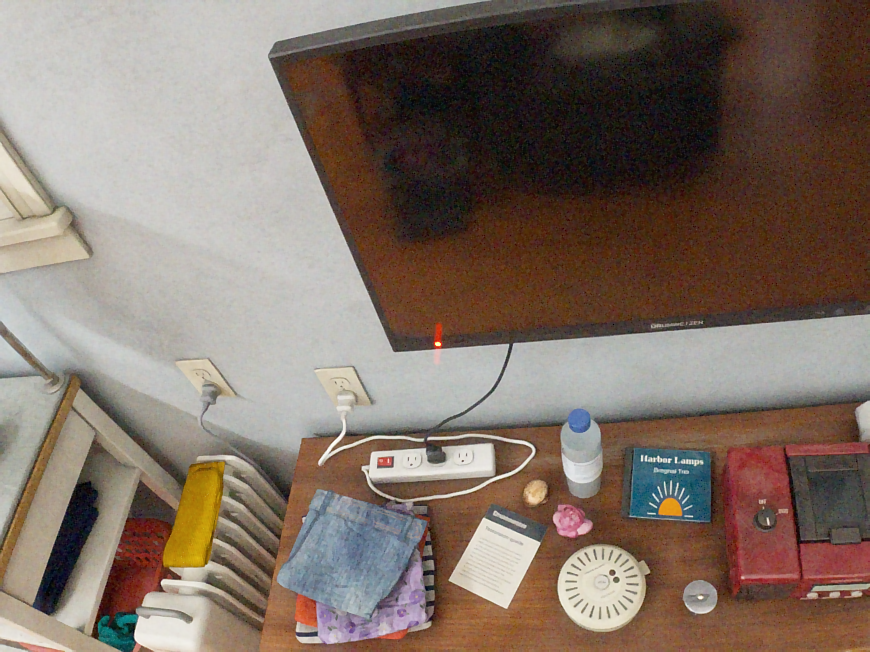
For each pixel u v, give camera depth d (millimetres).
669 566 954
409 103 582
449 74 556
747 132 568
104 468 1351
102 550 1219
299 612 995
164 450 1419
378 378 1127
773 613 868
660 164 608
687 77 534
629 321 787
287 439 1322
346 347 1066
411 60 549
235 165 797
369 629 946
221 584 1233
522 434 1163
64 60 687
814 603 859
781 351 986
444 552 1056
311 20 643
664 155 599
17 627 970
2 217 896
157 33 660
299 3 629
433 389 1139
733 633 866
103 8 636
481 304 784
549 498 1075
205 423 1304
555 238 694
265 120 743
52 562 1169
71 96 725
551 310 782
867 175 585
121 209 866
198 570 1158
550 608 958
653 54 522
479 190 653
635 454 1076
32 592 1007
